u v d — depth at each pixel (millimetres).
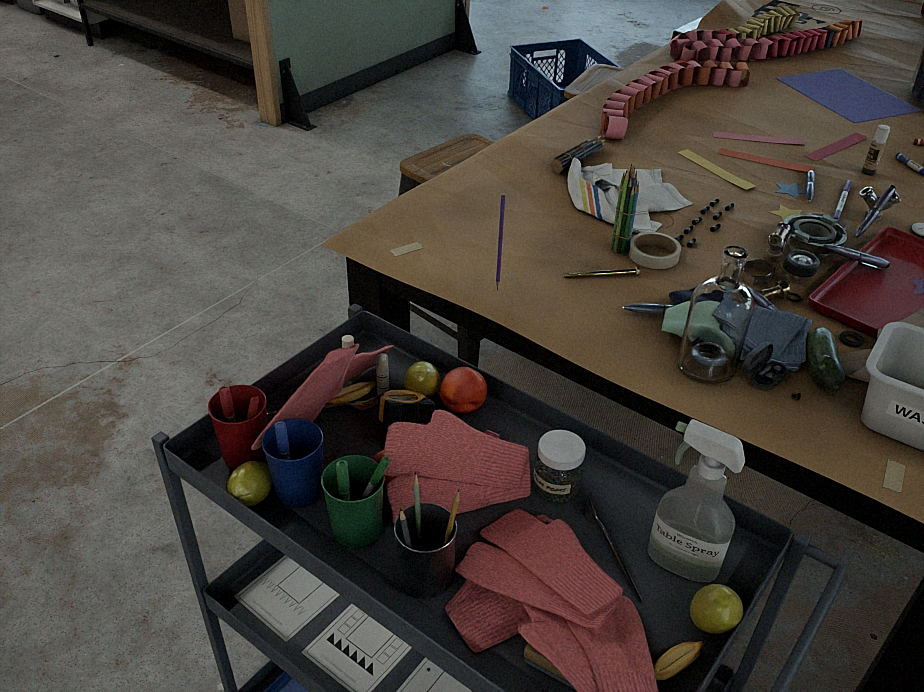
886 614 2065
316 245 3289
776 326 1420
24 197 3526
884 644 1393
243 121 4135
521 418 1390
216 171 3735
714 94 2227
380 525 1187
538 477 1241
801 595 2103
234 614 1502
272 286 3071
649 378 1342
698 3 5736
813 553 1144
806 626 1056
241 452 1260
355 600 1099
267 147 3925
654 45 5084
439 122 4175
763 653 1977
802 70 2377
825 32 2480
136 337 2828
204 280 3091
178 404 2583
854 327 1447
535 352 1481
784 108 2168
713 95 2221
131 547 2169
